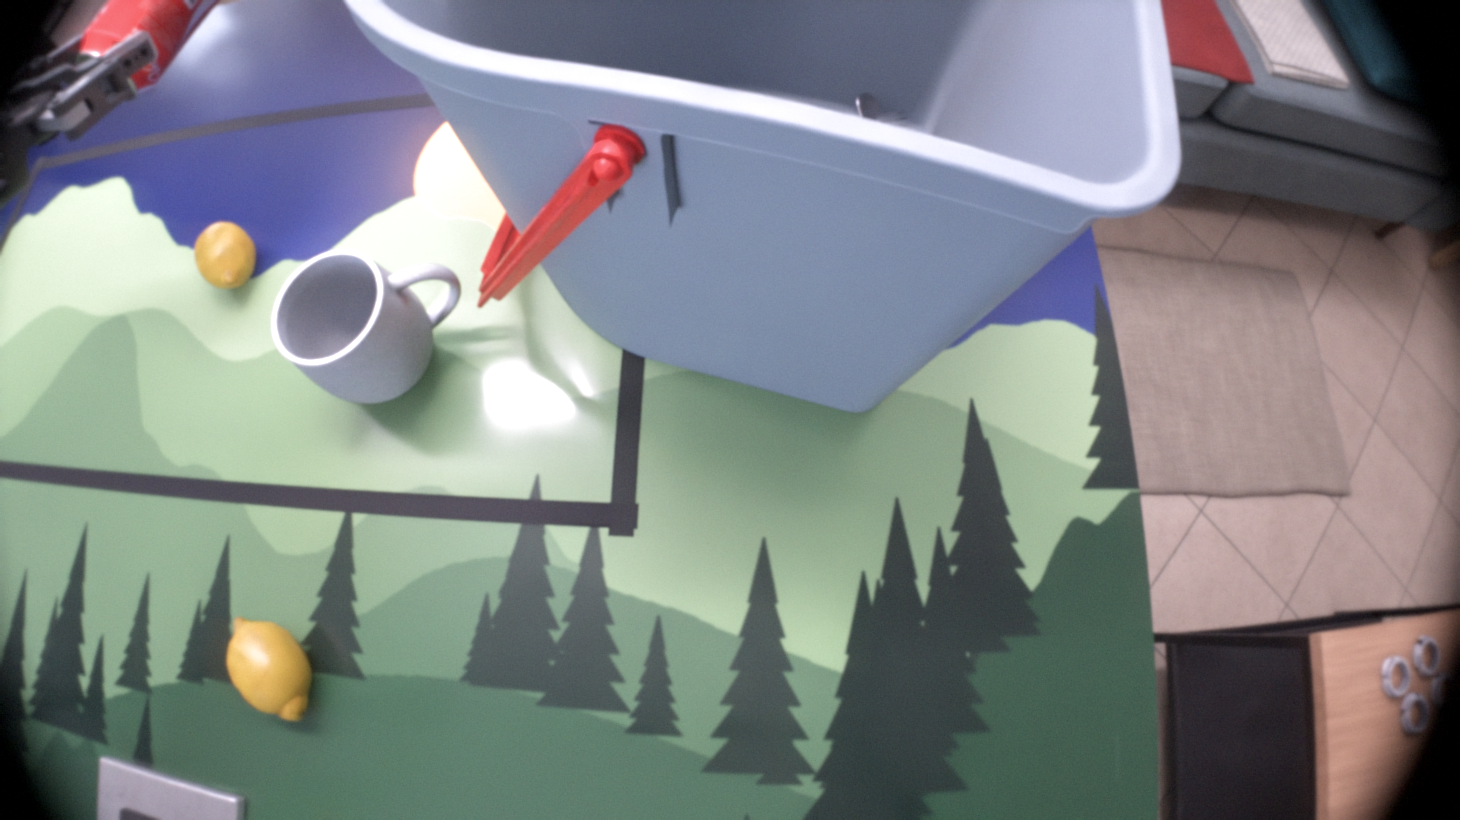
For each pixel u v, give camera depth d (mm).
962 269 208
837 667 359
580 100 166
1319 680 636
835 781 339
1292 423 1188
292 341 354
